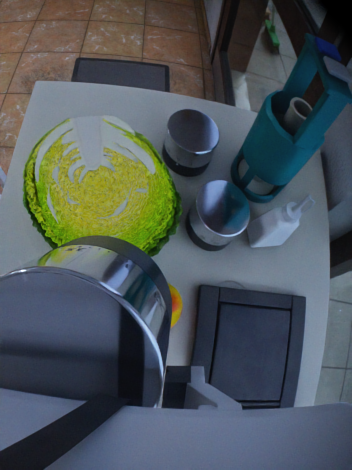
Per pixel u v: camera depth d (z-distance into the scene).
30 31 1.712
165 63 1.508
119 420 0.073
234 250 0.408
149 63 1.518
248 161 0.361
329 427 0.051
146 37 1.568
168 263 0.421
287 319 0.363
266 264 0.396
